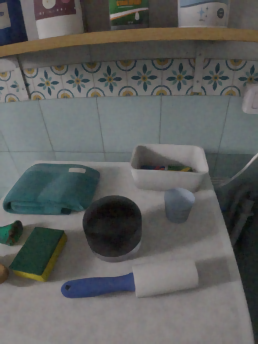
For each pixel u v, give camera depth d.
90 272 0.355
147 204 0.490
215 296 0.305
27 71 0.573
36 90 0.607
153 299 0.310
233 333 0.256
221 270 0.341
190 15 0.336
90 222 0.347
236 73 0.510
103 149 0.710
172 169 0.587
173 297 0.311
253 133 0.605
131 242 0.348
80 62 0.546
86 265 0.367
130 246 0.352
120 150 0.704
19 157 0.780
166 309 0.296
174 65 0.521
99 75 0.560
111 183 0.566
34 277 0.331
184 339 0.258
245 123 0.590
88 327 0.279
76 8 0.370
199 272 0.343
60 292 0.325
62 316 0.293
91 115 0.638
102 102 0.609
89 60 0.540
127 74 0.550
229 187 0.742
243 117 0.580
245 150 0.643
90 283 0.303
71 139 0.701
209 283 0.324
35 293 0.323
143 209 0.477
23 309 0.300
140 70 0.540
